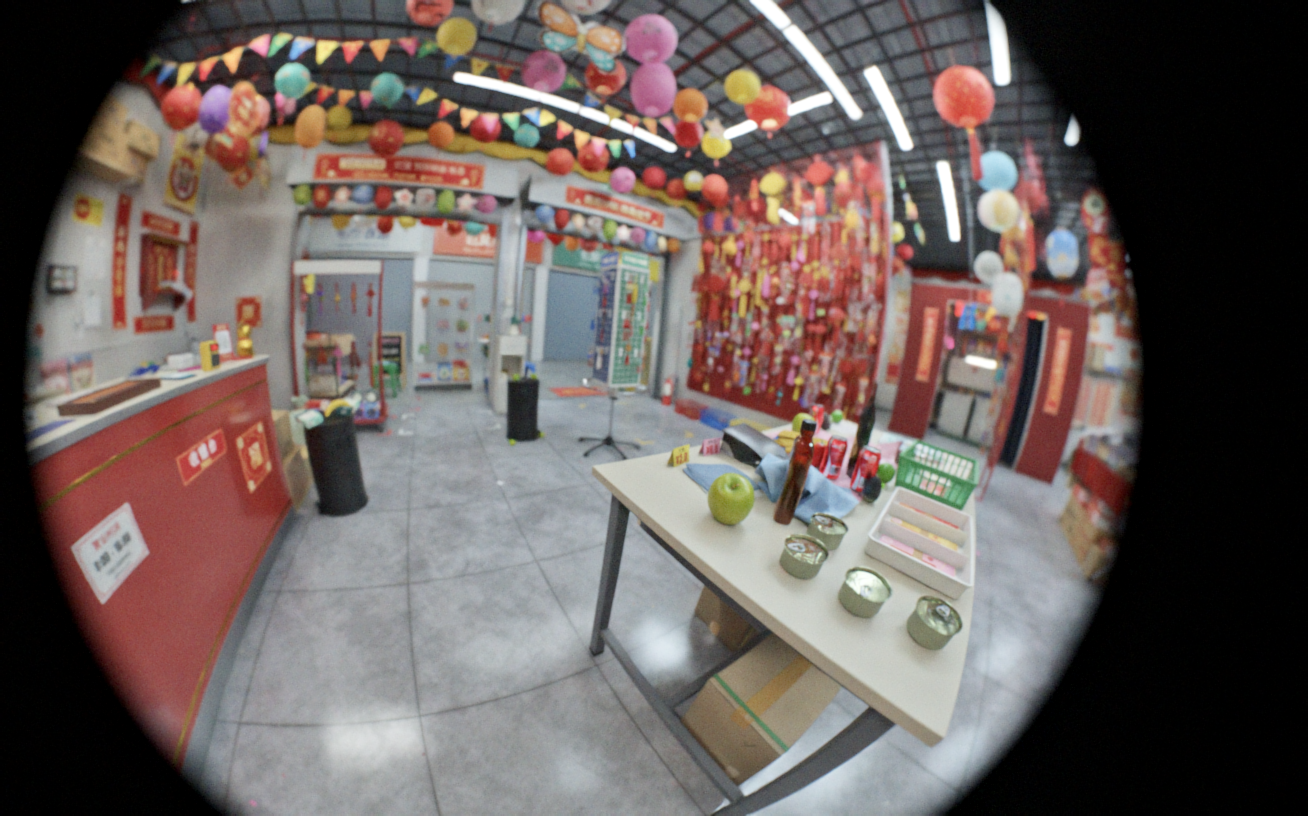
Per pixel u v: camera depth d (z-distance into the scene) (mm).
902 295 4297
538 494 1967
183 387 530
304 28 1277
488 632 937
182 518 463
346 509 1423
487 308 7401
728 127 3421
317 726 418
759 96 1517
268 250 2187
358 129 2225
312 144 1389
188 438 549
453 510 1678
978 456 2556
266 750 274
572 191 3286
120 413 282
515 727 598
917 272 4312
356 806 256
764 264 3073
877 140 1677
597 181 3683
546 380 5728
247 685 415
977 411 3205
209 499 611
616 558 786
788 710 421
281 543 1050
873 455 594
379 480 1849
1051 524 874
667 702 590
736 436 846
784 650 592
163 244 1227
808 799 297
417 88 1825
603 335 2538
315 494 1528
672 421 3773
